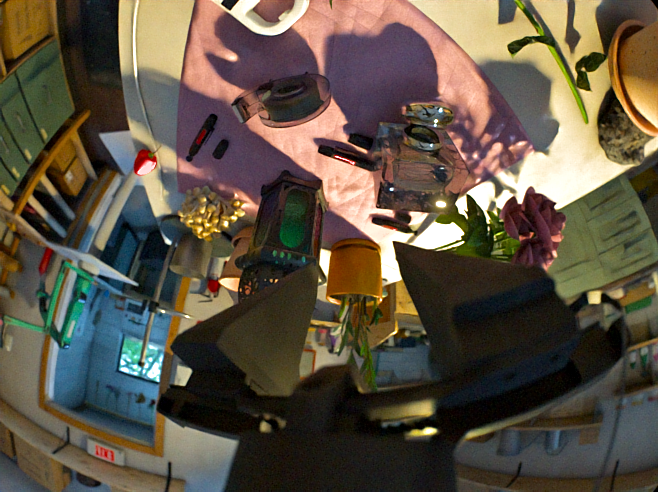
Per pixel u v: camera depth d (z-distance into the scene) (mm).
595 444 489
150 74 186
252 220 485
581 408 786
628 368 538
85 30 444
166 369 1277
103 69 711
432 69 177
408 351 2231
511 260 242
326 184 364
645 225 462
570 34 76
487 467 1242
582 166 211
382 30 151
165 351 1323
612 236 700
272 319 89
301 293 113
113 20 478
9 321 389
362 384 63
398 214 401
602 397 657
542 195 222
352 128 263
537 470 809
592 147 175
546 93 151
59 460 401
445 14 122
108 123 1080
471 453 1478
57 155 851
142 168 286
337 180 353
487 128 222
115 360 2519
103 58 649
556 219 191
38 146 606
